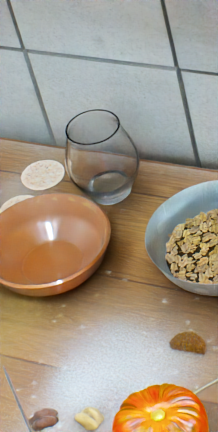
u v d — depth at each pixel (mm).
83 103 1580
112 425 1239
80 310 1412
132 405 1245
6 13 1519
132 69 1504
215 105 1495
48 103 1605
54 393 1329
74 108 1593
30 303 1432
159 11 1423
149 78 1504
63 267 1456
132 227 1499
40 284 1383
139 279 1434
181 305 1394
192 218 1460
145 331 1374
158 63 1481
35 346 1383
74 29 1494
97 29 1480
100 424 1290
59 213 1496
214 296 1396
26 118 1643
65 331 1392
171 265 1405
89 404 1311
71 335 1386
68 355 1366
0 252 1467
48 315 1414
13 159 1627
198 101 1501
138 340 1366
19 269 1461
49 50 1536
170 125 1548
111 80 1531
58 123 1625
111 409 1302
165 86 1503
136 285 1427
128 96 1540
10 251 1475
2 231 1477
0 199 1573
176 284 1373
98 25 1475
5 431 1302
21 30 1530
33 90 1599
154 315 1389
